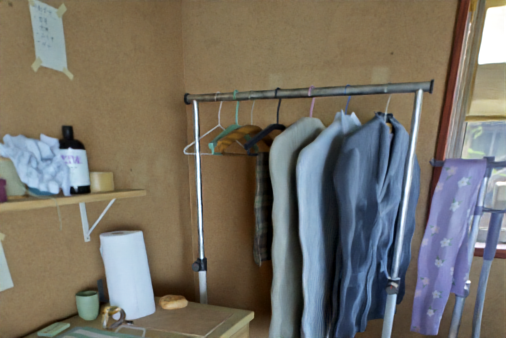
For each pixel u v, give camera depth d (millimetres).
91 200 1138
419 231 1580
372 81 1471
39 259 1235
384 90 1211
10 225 1136
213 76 1678
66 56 1209
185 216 1893
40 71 1144
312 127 1299
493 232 1272
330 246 1396
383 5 1384
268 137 1503
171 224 1806
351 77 1491
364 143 1163
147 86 1534
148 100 1551
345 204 1130
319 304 1453
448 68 1374
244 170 1762
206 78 1691
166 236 1787
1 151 988
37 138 1167
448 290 1290
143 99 1526
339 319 1273
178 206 1831
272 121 1649
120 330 1238
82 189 1139
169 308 1387
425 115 1444
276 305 1366
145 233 1657
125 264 1249
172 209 1795
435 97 1415
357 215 1266
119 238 1217
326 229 1369
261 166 1328
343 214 1140
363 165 1194
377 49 1432
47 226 1242
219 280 1997
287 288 1440
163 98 1626
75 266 1363
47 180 1075
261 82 1615
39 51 1130
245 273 1929
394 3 1371
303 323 1323
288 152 1208
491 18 1300
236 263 1930
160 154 1664
